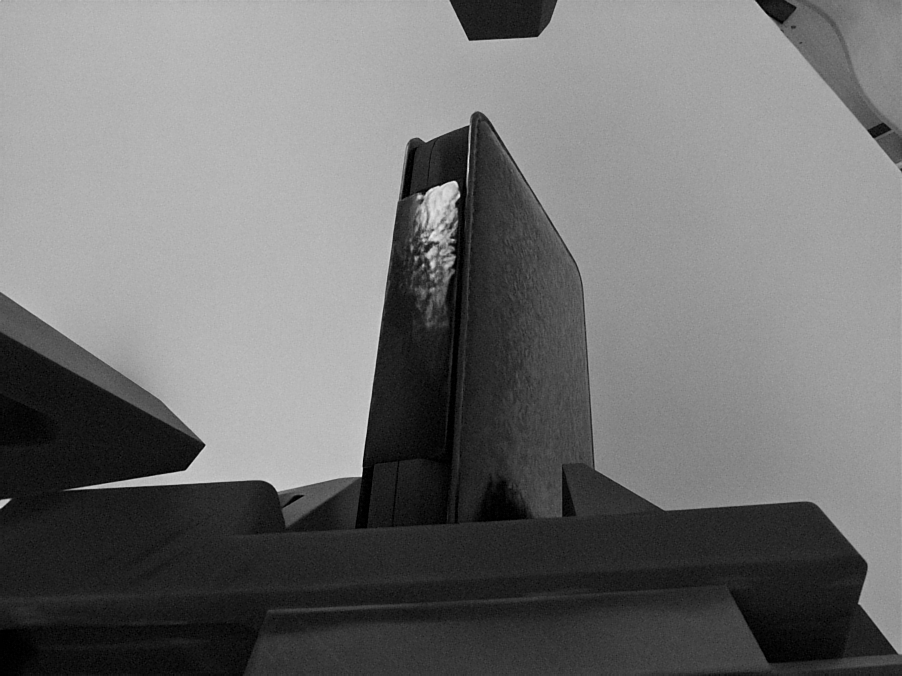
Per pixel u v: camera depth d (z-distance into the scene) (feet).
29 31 1.229
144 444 0.219
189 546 0.177
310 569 0.165
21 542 0.185
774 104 1.175
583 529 0.171
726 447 0.962
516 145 1.141
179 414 0.976
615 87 1.185
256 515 0.193
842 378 0.999
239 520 0.188
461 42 1.219
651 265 1.063
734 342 1.018
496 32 0.324
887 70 1.107
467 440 0.308
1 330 0.174
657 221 1.091
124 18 1.239
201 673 0.173
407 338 0.342
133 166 1.124
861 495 0.938
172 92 1.178
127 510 0.197
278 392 0.988
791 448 0.962
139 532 0.185
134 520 0.191
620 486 0.322
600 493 0.318
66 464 0.199
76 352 0.234
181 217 1.090
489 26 0.324
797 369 1.003
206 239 1.076
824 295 1.046
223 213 1.093
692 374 1.000
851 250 1.074
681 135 1.150
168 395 0.986
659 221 1.091
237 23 1.234
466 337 0.336
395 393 0.328
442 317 0.337
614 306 1.038
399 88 1.182
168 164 1.126
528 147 1.139
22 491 0.191
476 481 0.304
